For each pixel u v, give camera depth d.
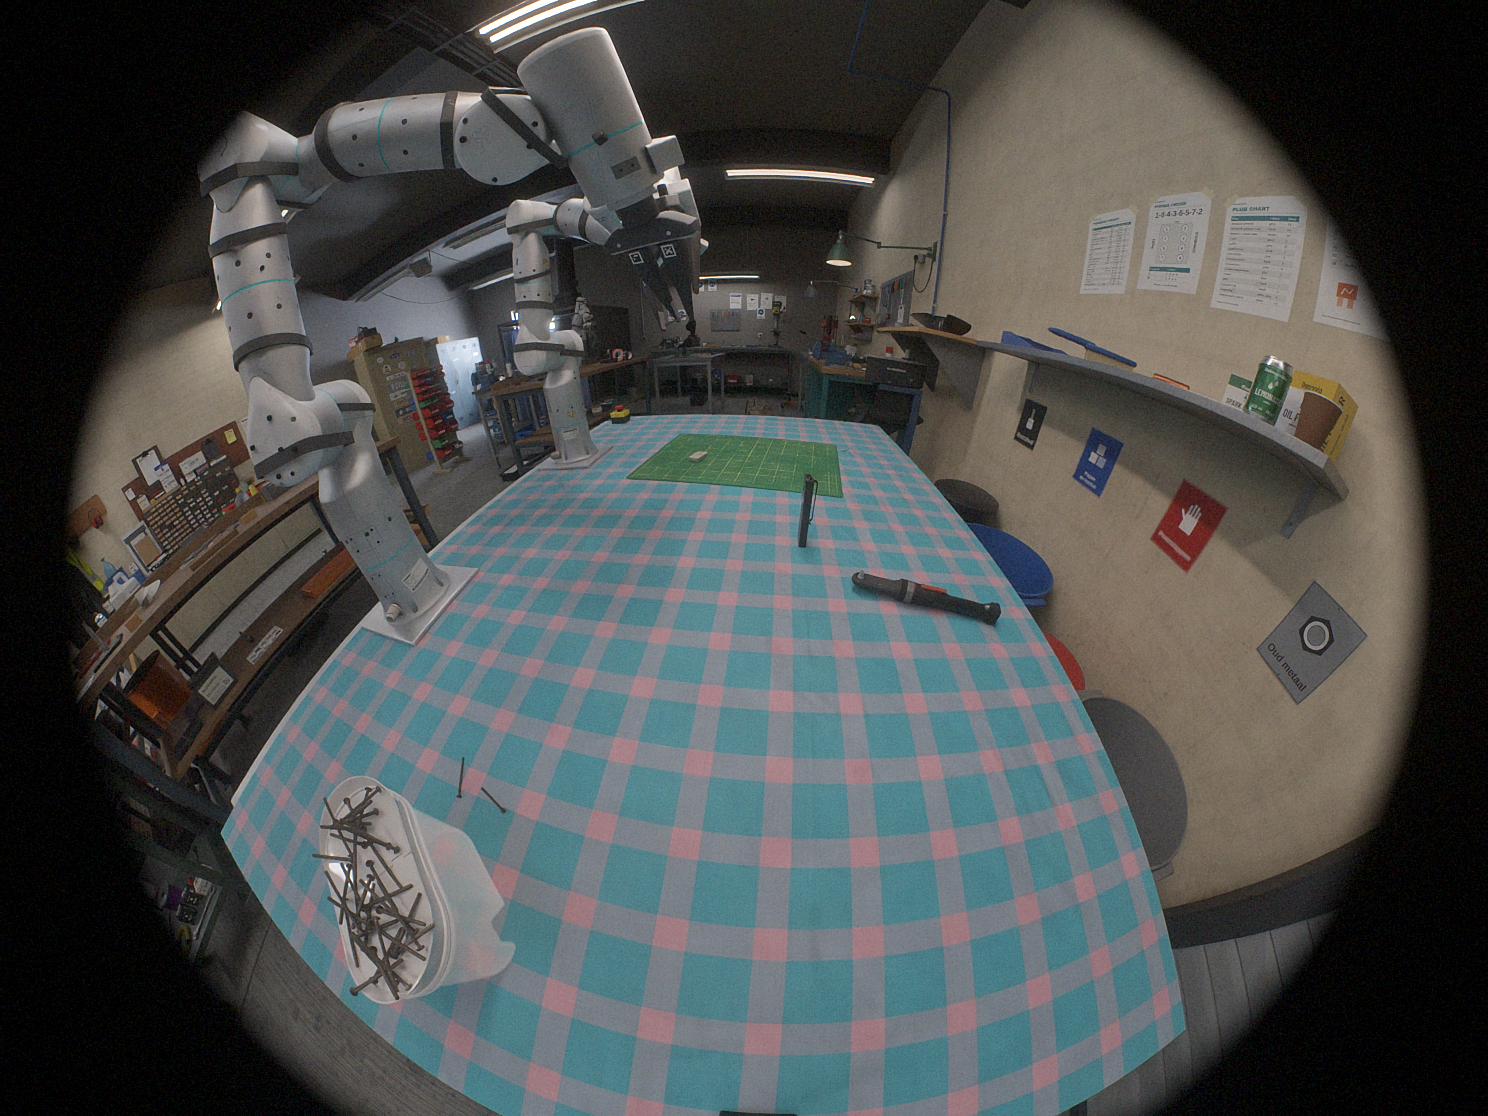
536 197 2.031
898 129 1.399
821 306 5.099
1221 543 0.331
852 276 3.763
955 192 1.092
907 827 0.263
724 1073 0.094
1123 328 0.504
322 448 0.225
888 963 0.164
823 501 0.794
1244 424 0.176
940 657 0.433
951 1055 0.084
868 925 0.194
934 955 0.162
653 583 0.553
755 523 0.707
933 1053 0.089
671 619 0.490
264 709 0.695
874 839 0.258
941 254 1.451
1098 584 0.729
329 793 0.197
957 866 0.224
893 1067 0.087
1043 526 0.996
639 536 0.664
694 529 0.686
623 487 0.852
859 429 1.365
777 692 0.398
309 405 0.197
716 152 1.878
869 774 0.312
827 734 0.353
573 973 0.149
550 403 0.883
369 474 0.330
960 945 0.163
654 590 0.539
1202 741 0.314
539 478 0.932
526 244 0.539
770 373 6.020
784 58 0.777
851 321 3.624
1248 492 0.254
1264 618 0.219
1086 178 0.368
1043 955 0.131
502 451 3.004
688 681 0.408
